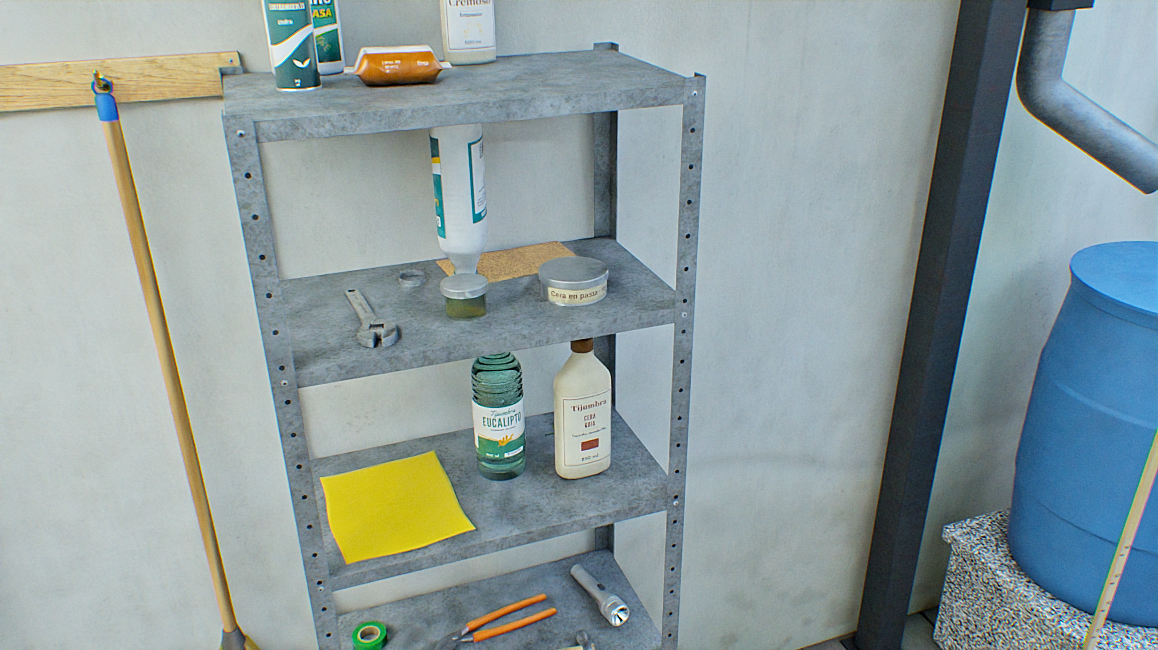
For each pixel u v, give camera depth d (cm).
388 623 170.9
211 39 126.7
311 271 145.3
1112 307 169.3
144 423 146.0
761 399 190.7
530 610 173.7
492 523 140.7
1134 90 191.9
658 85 117.5
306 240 143.0
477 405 145.3
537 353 166.6
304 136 103.5
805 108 165.2
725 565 207.8
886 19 163.5
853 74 165.9
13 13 117.4
